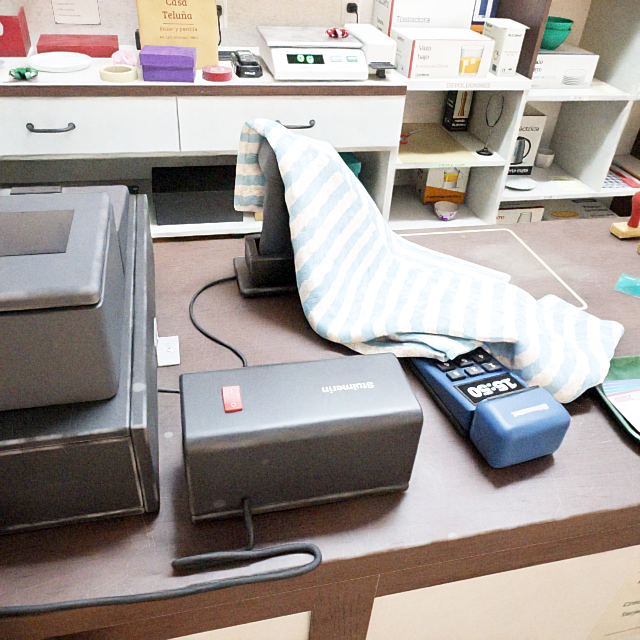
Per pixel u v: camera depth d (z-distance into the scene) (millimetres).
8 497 448
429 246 907
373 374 507
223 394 470
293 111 1823
